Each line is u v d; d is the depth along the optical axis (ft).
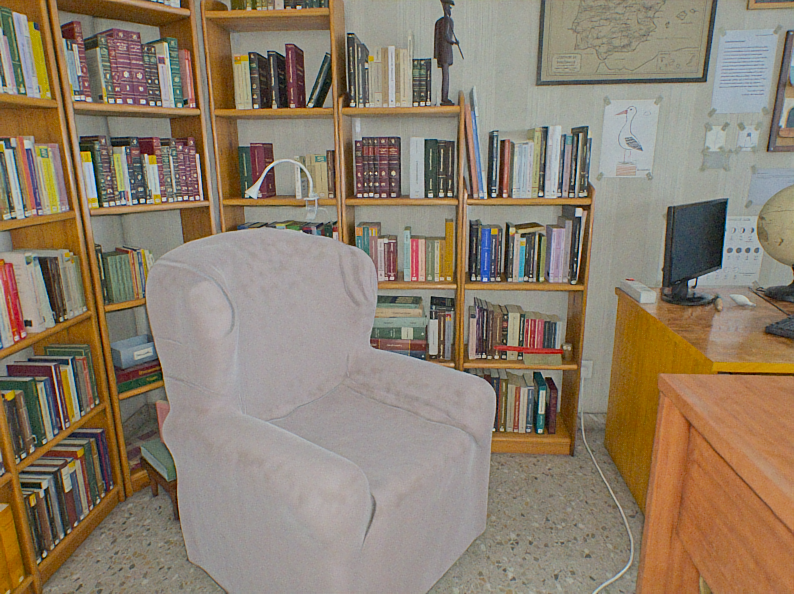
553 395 7.620
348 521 3.890
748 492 3.467
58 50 5.522
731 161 7.335
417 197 7.063
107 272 6.339
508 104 7.345
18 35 5.067
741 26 6.917
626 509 6.550
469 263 7.500
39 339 5.317
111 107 5.976
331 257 5.960
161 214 8.077
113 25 7.441
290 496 3.918
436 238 7.365
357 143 6.950
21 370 5.584
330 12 6.418
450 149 6.882
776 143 7.206
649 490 4.507
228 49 7.262
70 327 6.185
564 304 8.000
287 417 5.618
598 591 5.322
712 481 3.916
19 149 5.084
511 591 5.344
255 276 5.462
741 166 7.343
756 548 3.378
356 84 6.777
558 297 7.979
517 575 5.544
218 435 4.565
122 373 6.581
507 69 7.234
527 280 7.248
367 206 7.832
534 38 7.116
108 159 6.088
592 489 6.940
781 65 6.976
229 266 5.145
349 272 5.964
